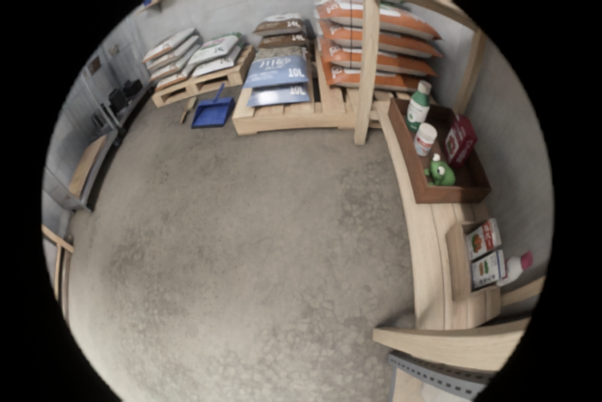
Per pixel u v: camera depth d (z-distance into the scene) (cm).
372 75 64.3
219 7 106.3
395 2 71.7
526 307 29.1
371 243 78.1
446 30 56.4
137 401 45.3
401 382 45.4
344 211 84.7
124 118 122.8
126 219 93.9
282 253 79.7
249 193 92.2
